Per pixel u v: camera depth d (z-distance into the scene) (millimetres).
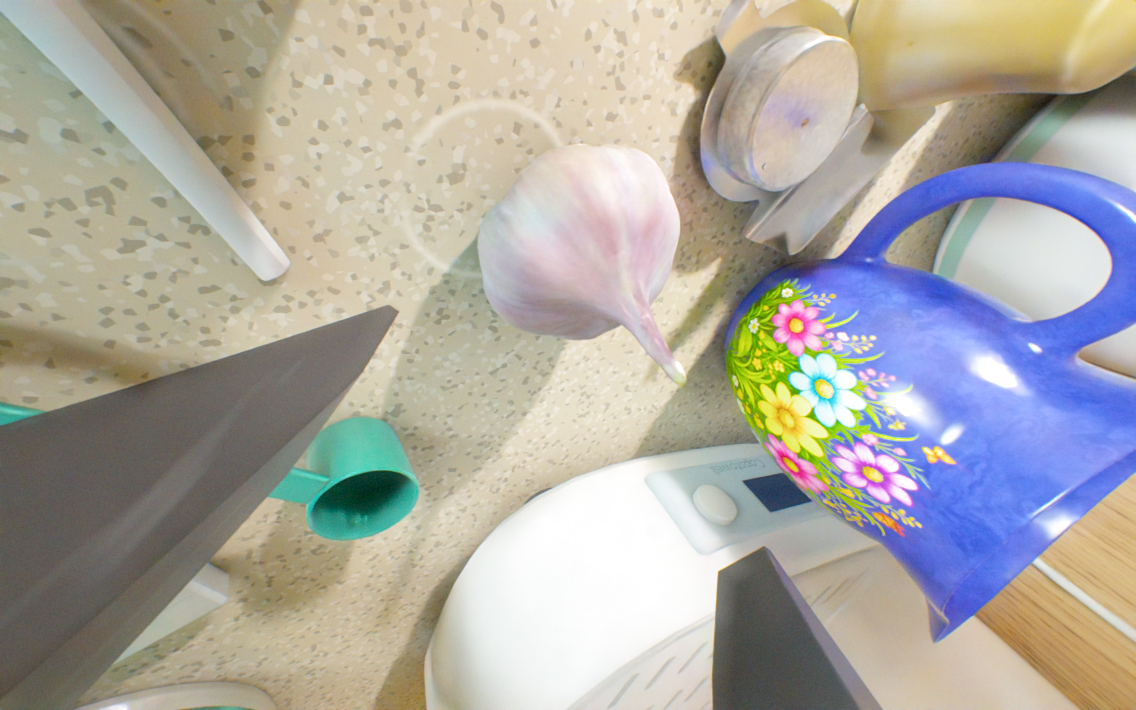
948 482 147
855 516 177
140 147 96
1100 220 137
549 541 207
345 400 160
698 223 185
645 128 151
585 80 134
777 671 70
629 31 132
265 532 177
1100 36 135
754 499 241
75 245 107
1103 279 214
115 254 110
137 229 109
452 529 227
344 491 172
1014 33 144
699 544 205
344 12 103
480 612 209
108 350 121
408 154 125
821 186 177
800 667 68
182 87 99
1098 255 213
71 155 99
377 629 248
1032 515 131
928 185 170
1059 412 139
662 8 132
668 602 186
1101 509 353
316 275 132
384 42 109
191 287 120
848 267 194
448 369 171
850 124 183
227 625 196
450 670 224
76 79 87
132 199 106
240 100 104
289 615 210
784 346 188
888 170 218
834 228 226
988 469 141
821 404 172
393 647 266
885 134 167
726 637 79
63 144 97
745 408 212
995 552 198
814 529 242
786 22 146
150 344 124
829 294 185
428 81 117
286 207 119
